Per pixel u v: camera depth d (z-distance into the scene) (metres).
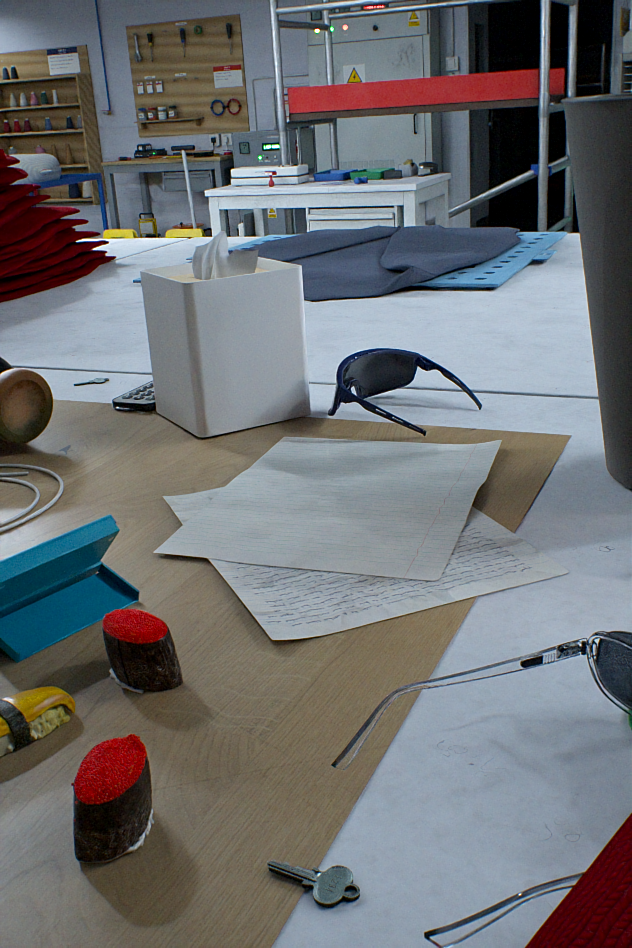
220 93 7.672
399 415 1.038
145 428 1.051
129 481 0.904
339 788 0.485
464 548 0.725
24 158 5.656
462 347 1.290
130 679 0.576
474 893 0.417
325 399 1.111
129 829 0.447
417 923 0.404
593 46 9.769
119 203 8.388
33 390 0.999
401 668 0.582
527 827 0.452
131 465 0.945
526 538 0.738
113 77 8.009
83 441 1.023
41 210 2.060
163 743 0.528
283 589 0.684
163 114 7.851
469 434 0.964
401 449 0.934
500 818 0.459
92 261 2.162
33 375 0.989
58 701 0.548
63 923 0.416
